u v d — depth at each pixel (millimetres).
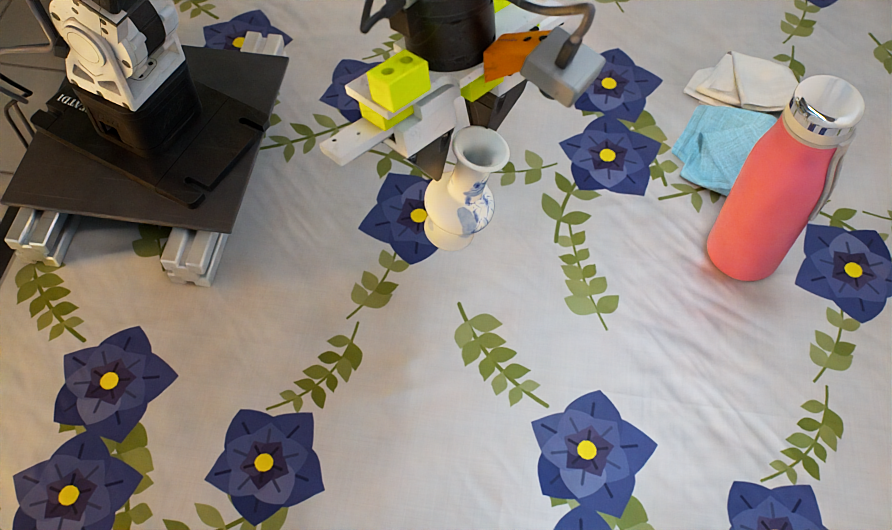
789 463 710
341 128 903
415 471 706
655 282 803
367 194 857
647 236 831
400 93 478
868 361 760
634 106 921
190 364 758
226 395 742
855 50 966
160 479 702
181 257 778
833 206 850
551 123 908
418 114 508
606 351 765
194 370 755
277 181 866
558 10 459
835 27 986
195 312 786
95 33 682
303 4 1005
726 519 686
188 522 684
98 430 725
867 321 781
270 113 856
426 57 500
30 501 693
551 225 838
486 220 614
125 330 776
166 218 785
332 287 800
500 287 800
